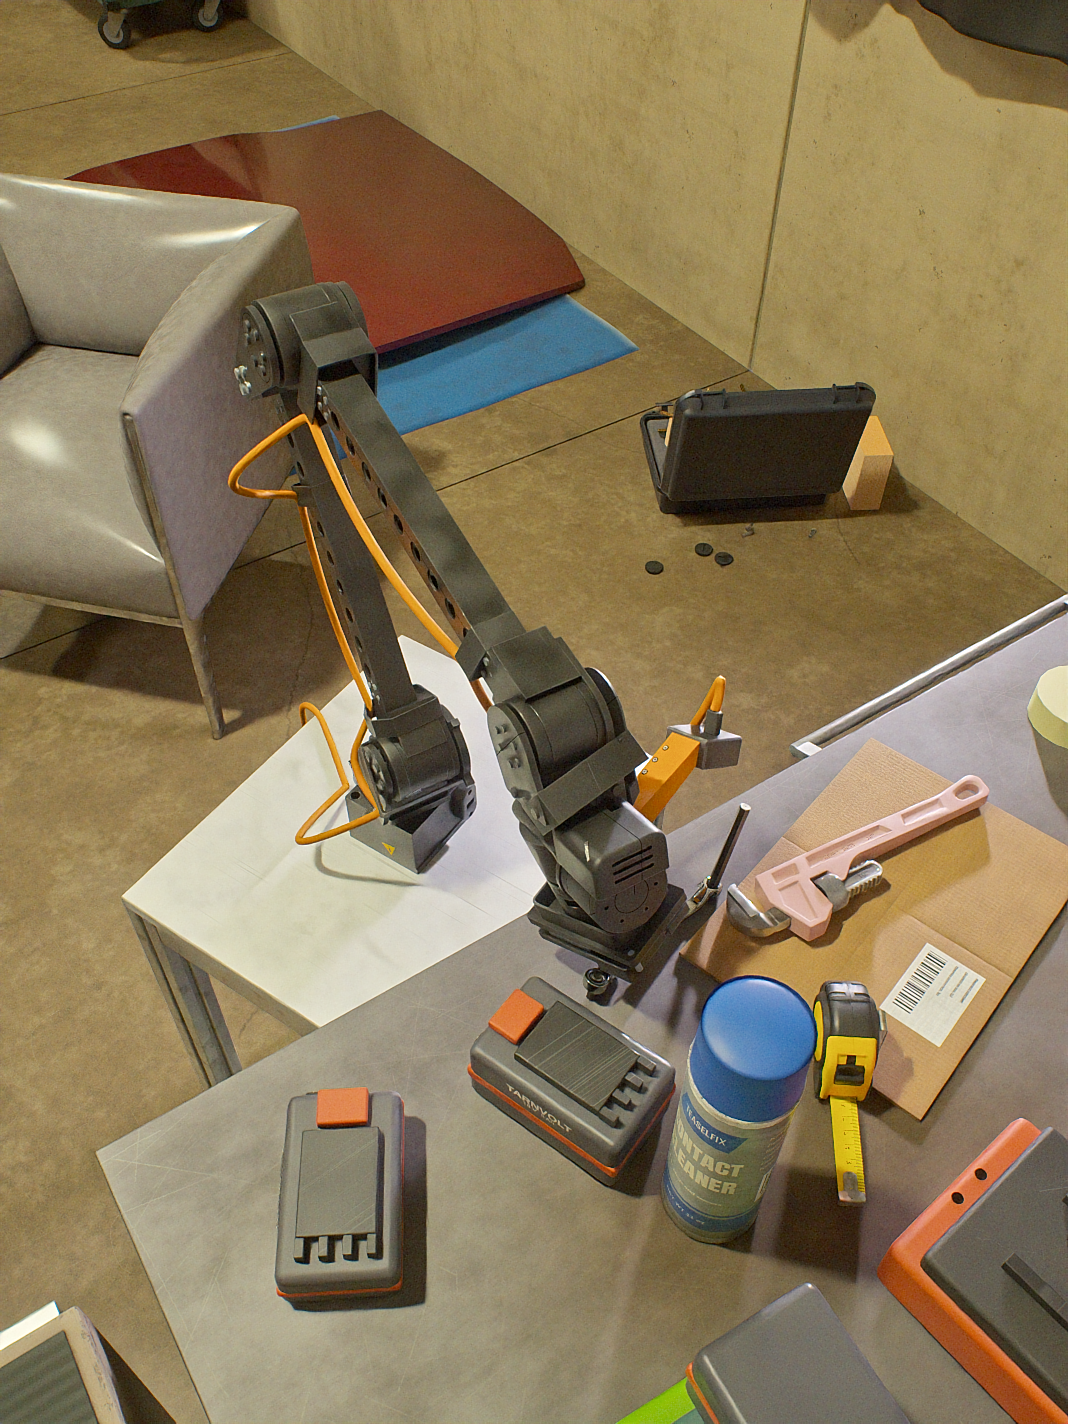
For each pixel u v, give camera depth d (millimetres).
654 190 3213
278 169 3722
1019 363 2464
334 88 4453
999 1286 718
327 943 1185
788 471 2601
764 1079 636
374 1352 760
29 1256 1666
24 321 2317
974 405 2605
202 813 2185
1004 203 2343
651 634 2506
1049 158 2226
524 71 3486
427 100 4007
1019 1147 794
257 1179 833
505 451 2935
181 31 4839
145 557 2005
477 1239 807
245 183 3635
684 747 905
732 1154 701
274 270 2139
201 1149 847
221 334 1984
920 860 1012
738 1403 602
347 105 4348
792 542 2708
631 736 801
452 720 1124
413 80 4031
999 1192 755
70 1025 1901
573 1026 834
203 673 2178
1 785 2226
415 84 4030
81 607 2136
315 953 1178
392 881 1235
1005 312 2443
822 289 2844
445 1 3681
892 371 2764
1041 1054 899
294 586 2600
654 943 887
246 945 1183
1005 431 2564
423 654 1457
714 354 3236
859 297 2757
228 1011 1919
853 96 2542
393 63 4096
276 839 1270
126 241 2219
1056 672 1126
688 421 2435
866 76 2494
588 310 3384
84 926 2023
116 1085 1834
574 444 2956
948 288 2537
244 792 1312
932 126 2409
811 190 2747
